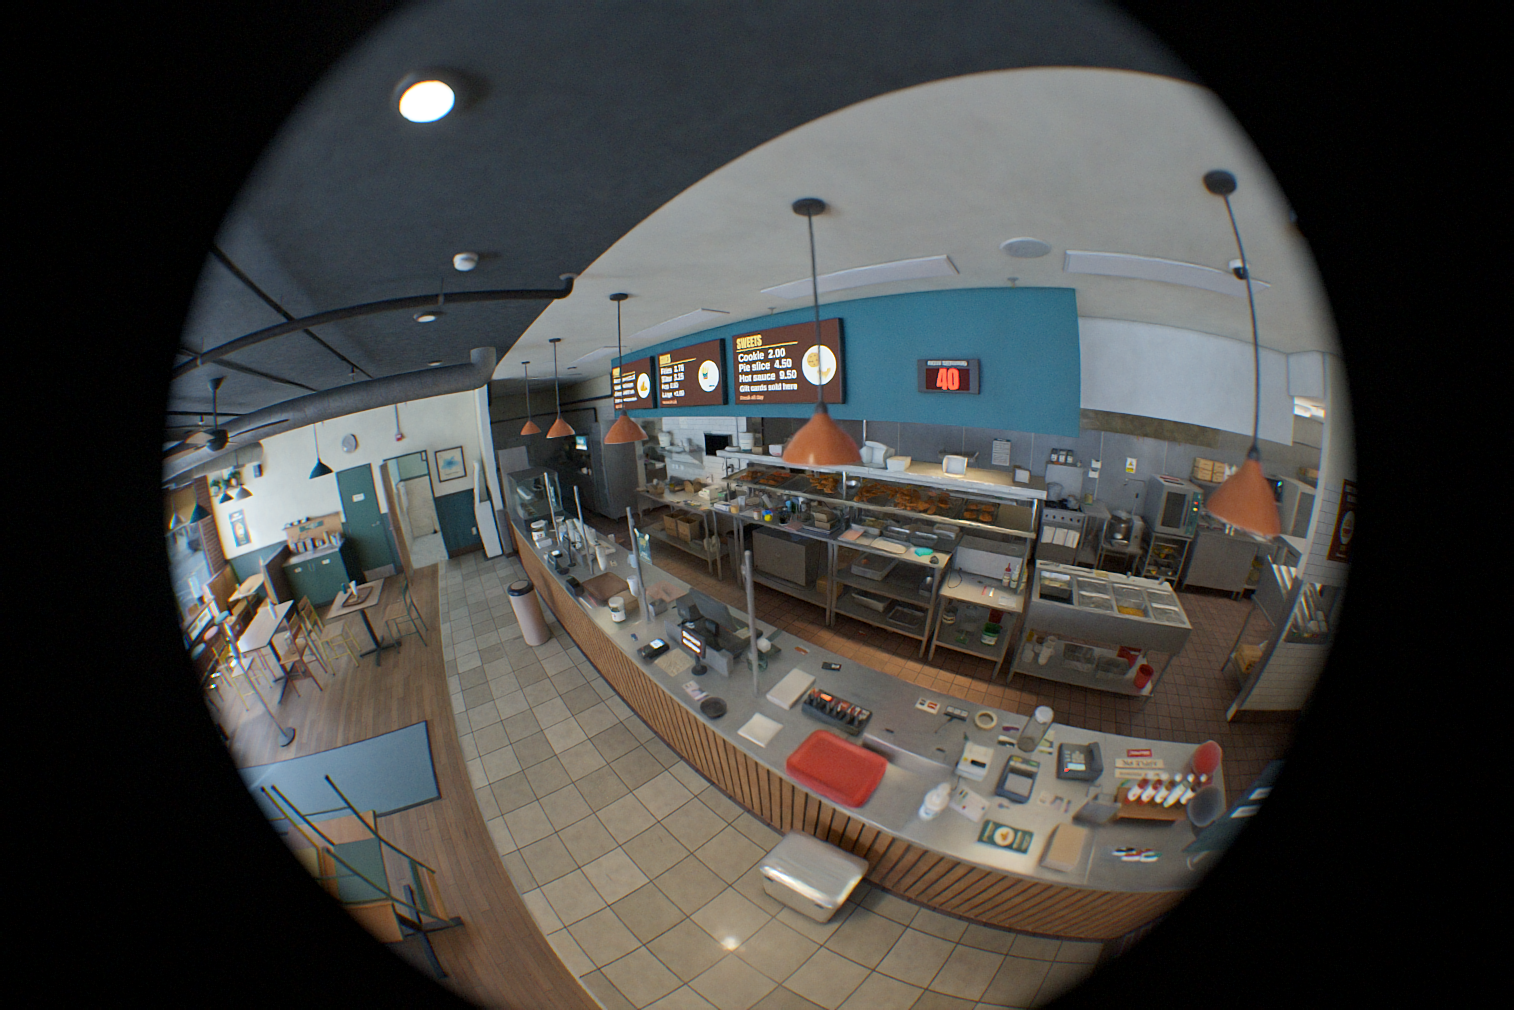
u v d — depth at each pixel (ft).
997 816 2.364
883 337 7.631
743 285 6.658
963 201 2.788
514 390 24.660
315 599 7.963
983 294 5.845
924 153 2.084
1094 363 6.178
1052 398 5.412
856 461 3.730
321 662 5.350
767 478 13.622
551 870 3.114
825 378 8.646
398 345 5.131
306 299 1.568
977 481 8.055
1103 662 5.981
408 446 13.851
